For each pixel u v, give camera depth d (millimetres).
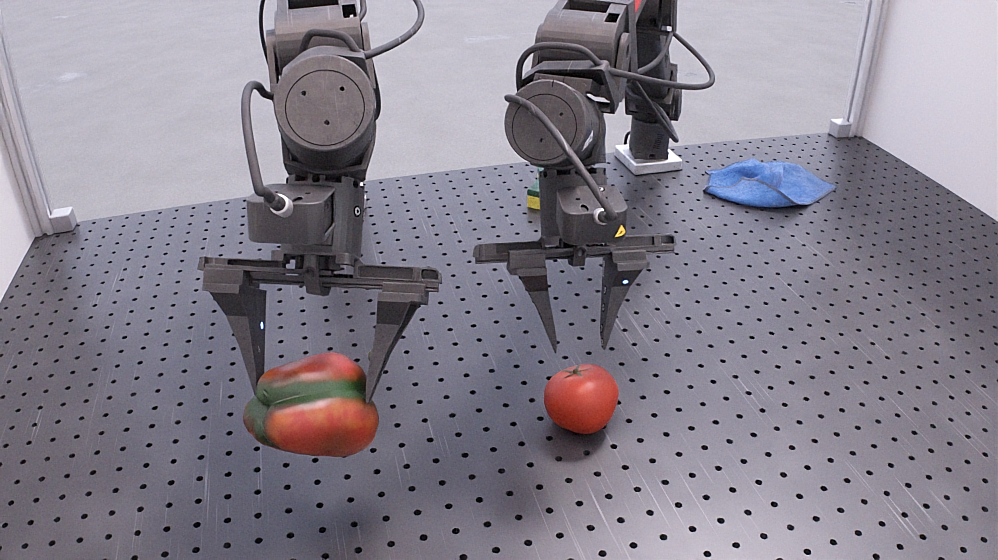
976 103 969
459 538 529
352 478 578
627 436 620
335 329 752
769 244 903
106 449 594
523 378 687
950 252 888
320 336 742
